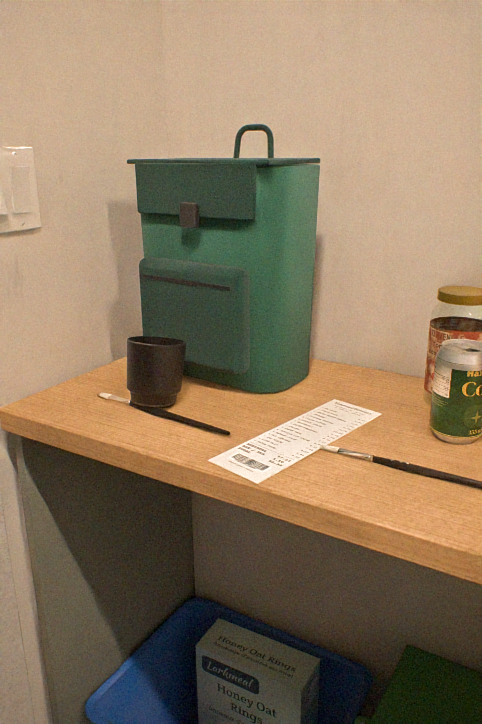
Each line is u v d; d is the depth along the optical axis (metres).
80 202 0.997
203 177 0.870
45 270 0.959
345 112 0.969
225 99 1.070
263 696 1.184
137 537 1.213
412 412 0.871
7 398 0.936
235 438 0.797
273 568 1.314
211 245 0.908
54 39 0.904
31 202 0.908
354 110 0.961
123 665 1.211
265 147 1.056
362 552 1.184
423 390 0.951
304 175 0.868
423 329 1.000
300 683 1.147
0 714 1.005
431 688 1.015
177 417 0.842
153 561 1.274
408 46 0.896
